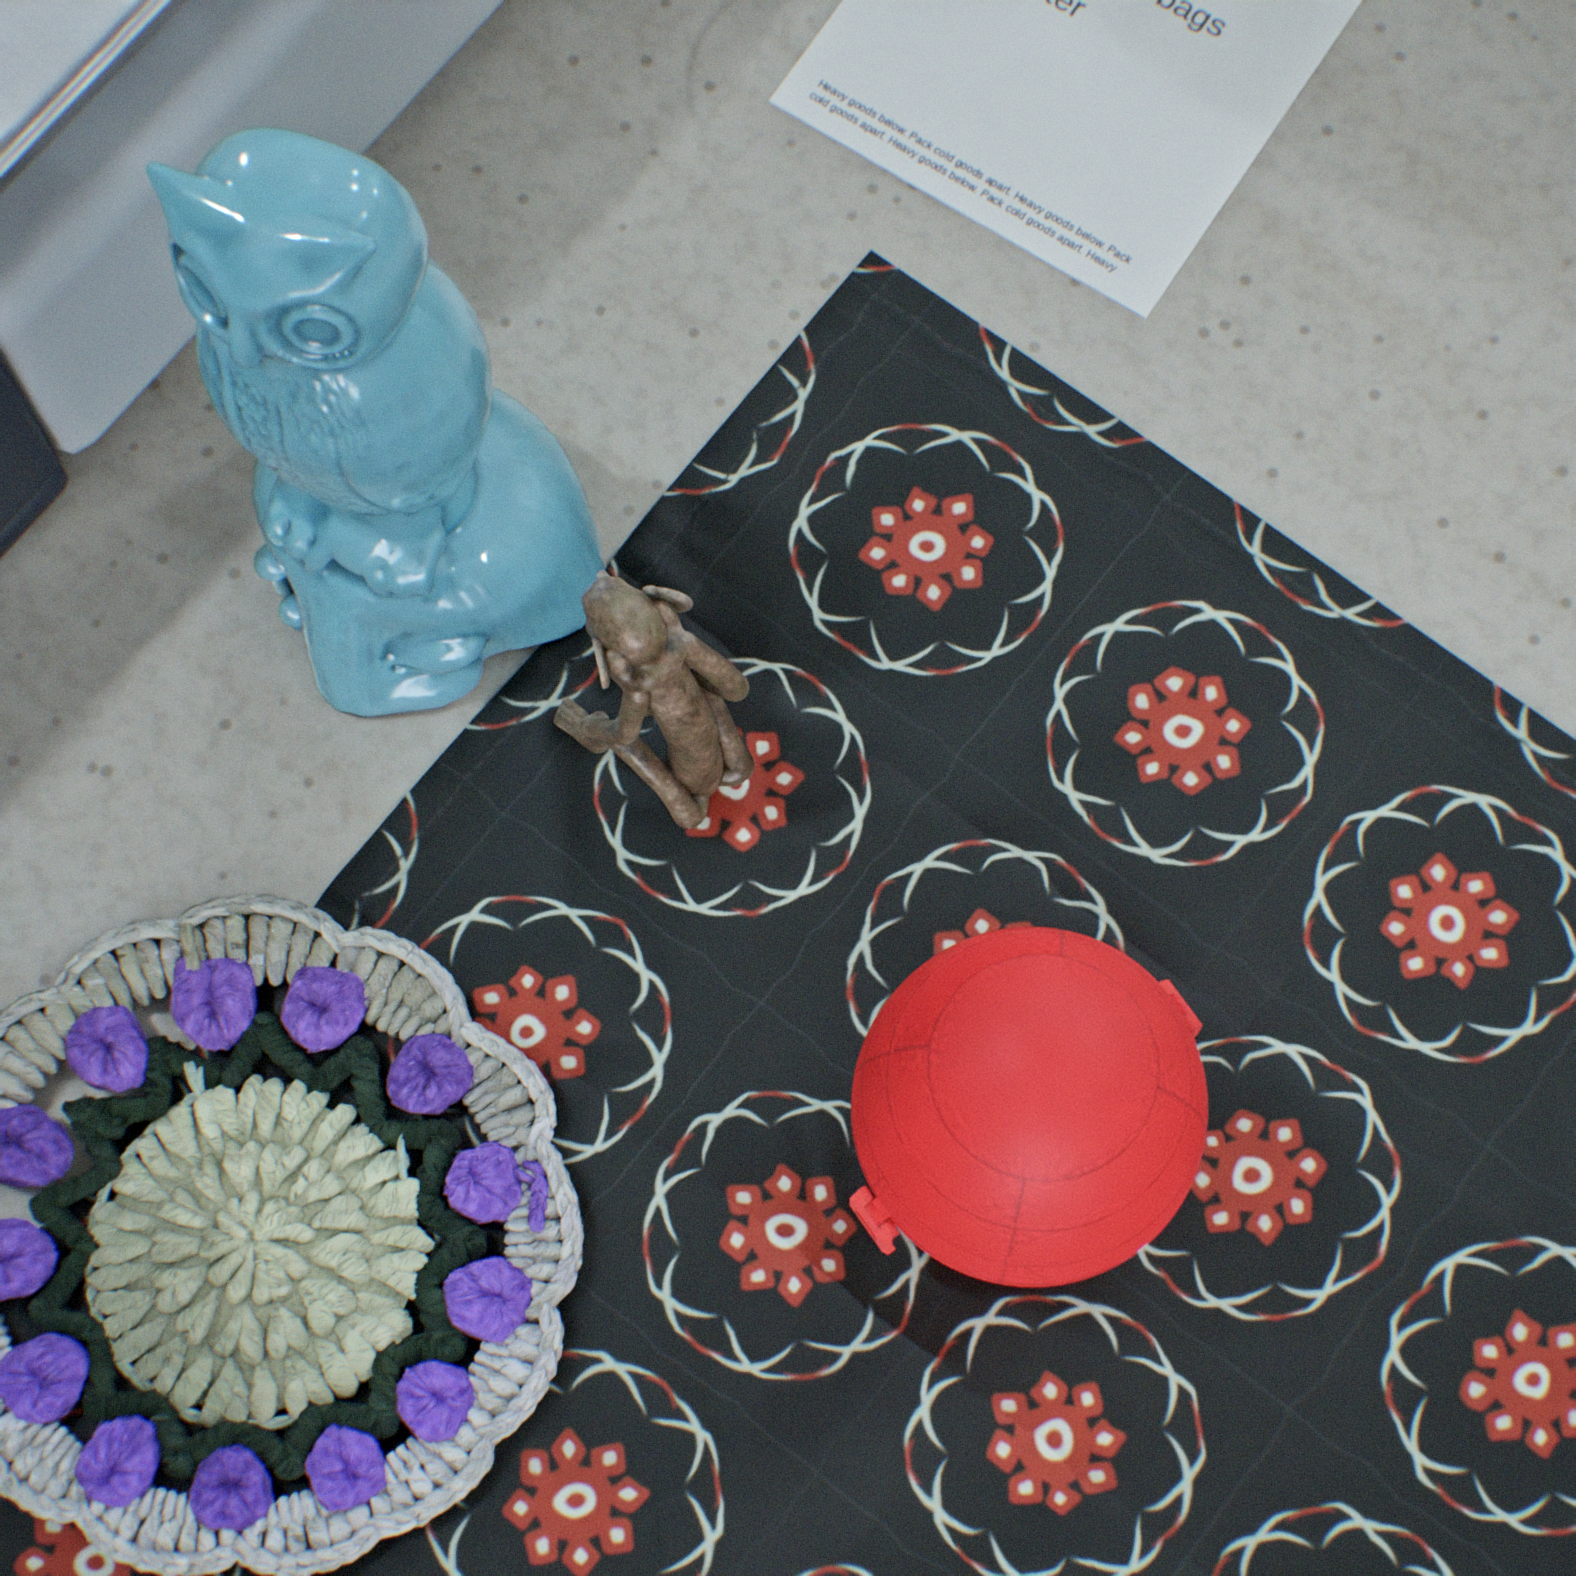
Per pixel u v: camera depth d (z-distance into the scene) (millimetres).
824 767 569
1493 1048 552
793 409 591
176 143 533
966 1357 536
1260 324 597
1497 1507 528
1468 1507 528
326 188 454
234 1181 542
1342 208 604
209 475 589
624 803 567
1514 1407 533
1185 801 567
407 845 565
